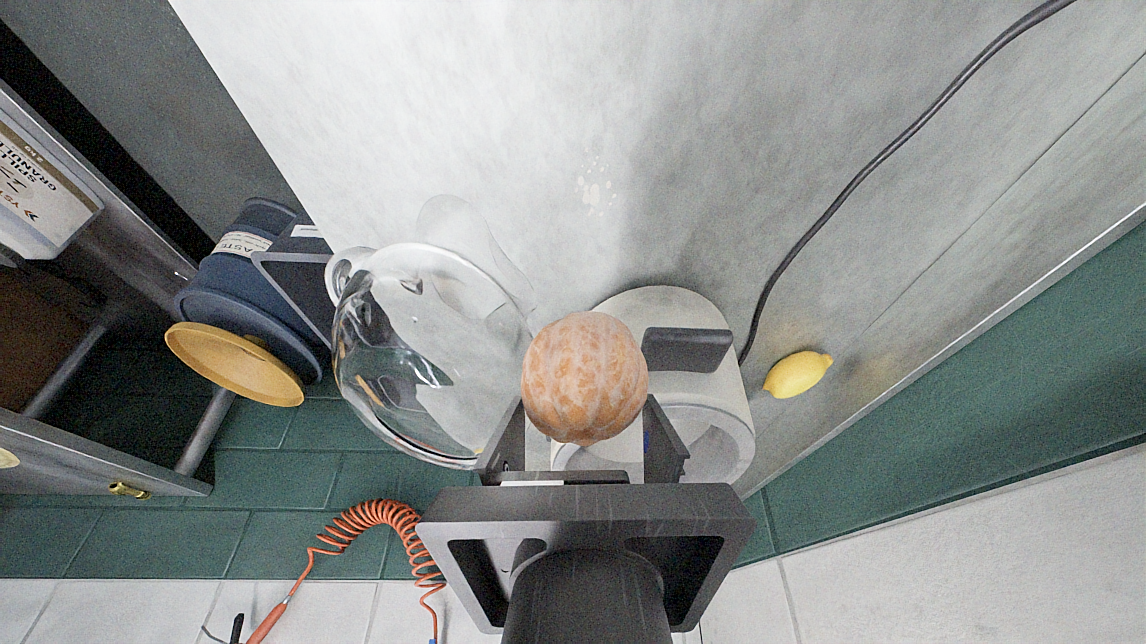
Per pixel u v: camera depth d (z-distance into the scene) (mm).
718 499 80
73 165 631
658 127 187
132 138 707
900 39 159
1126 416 176
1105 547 182
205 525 816
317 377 905
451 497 83
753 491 528
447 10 151
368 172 206
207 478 867
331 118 184
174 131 697
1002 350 227
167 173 762
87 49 596
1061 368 199
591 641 61
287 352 833
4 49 596
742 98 177
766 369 369
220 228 870
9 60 608
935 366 267
